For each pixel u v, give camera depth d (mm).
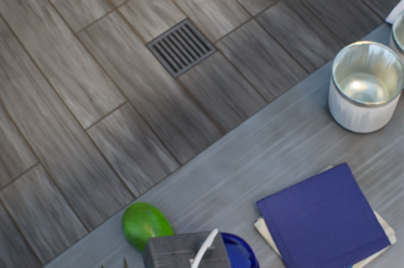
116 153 1763
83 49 1906
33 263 1633
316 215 829
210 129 1792
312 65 1876
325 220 826
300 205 832
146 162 1752
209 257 554
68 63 1886
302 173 867
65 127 1797
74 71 1874
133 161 1753
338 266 801
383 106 822
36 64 1888
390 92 883
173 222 839
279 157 877
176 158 1758
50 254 1644
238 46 1905
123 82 1856
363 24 1937
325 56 1889
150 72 1869
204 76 1862
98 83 1856
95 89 1848
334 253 808
